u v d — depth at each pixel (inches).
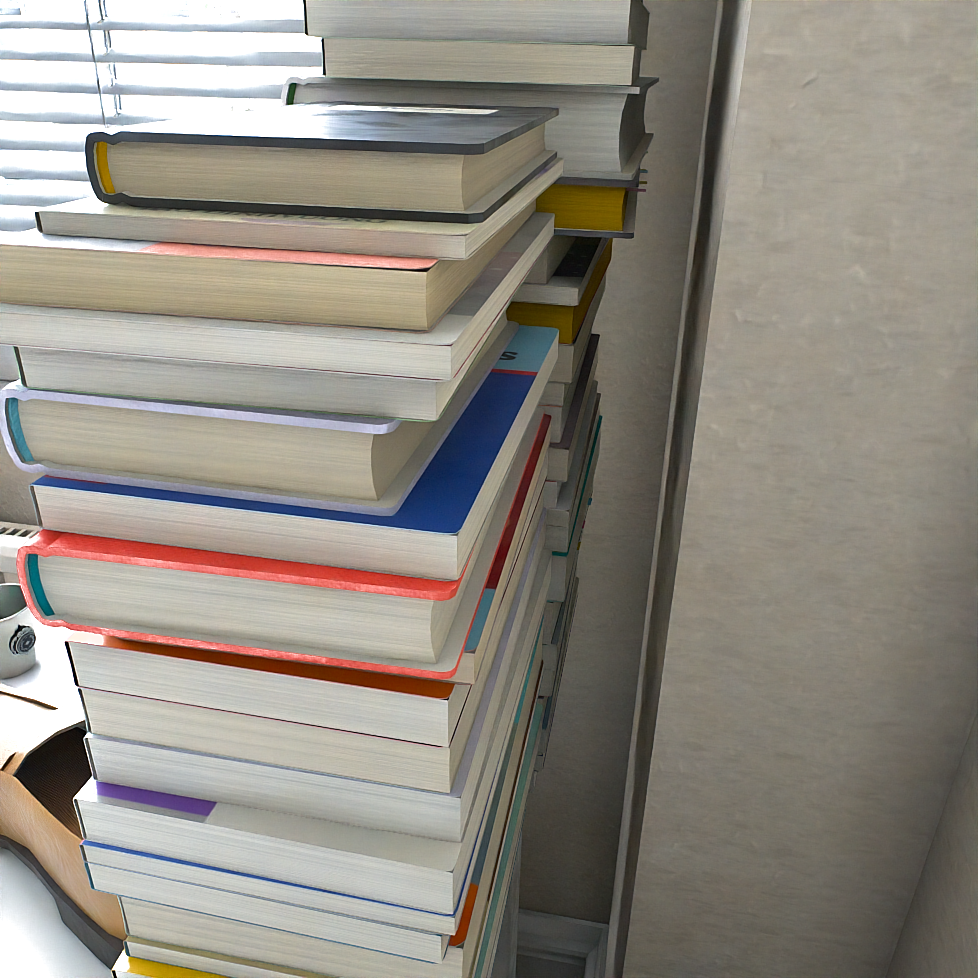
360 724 9.90
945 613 13.79
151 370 8.70
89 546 9.21
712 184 15.69
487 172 9.45
